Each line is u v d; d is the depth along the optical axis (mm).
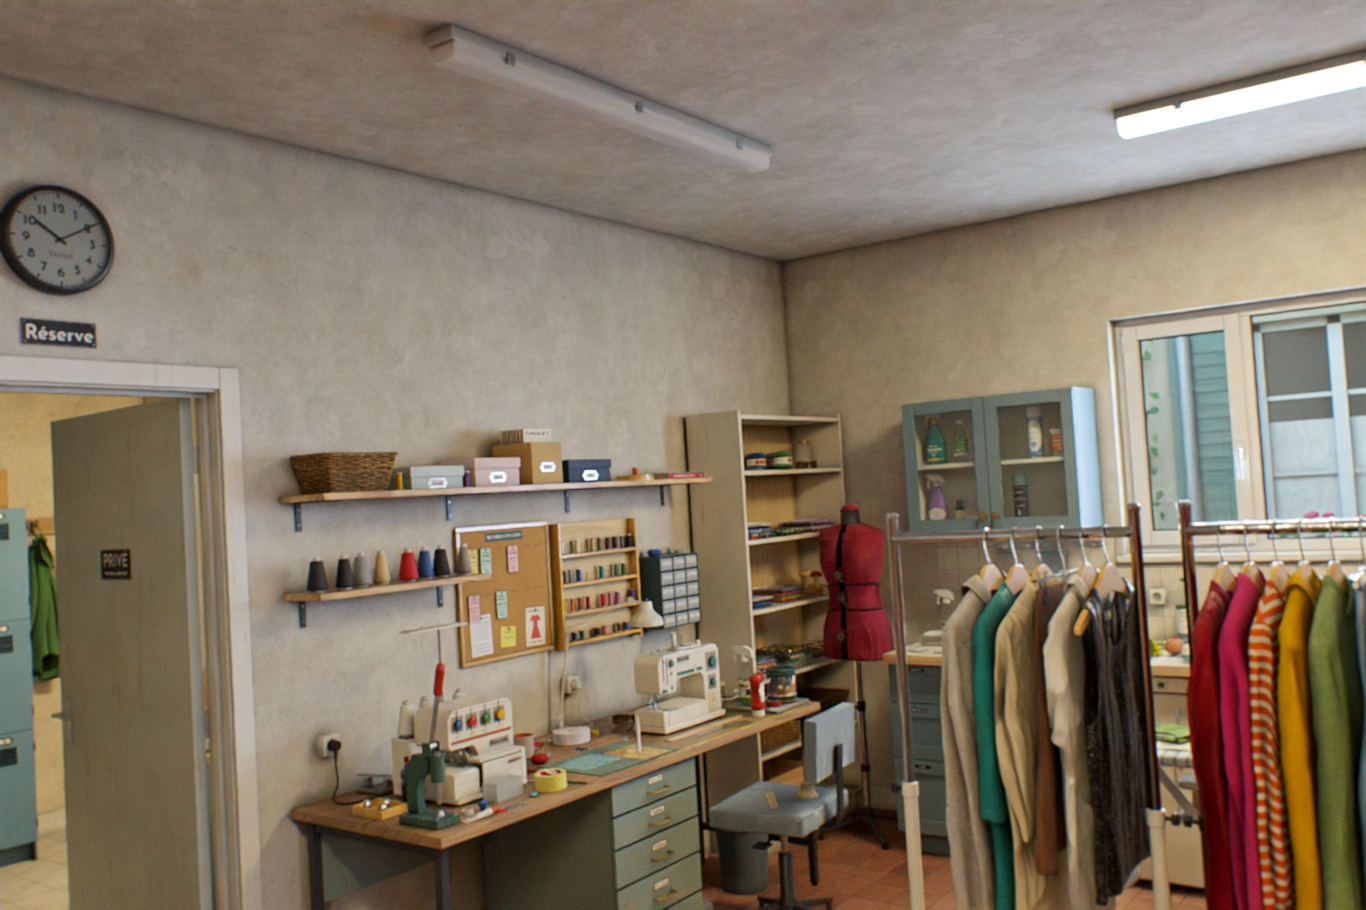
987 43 3271
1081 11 3082
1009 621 2236
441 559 4066
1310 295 4832
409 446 4120
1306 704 1928
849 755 4353
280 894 3588
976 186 4881
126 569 3787
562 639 4624
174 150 3476
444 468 3962
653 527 5212
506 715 3771
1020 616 2261
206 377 3496
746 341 5936
